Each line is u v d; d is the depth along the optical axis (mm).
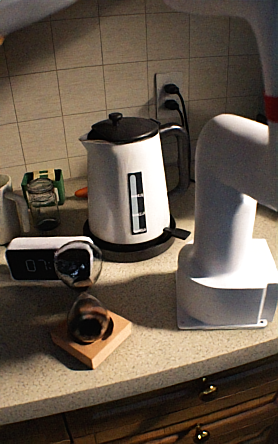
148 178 617
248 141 381
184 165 711
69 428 558
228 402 640
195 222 499
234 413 672
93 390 456
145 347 504
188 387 593
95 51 823
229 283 492
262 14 247
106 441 620
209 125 434
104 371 474
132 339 517
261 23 253
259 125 397
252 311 504
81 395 456
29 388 455
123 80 873
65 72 831
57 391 450
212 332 519
